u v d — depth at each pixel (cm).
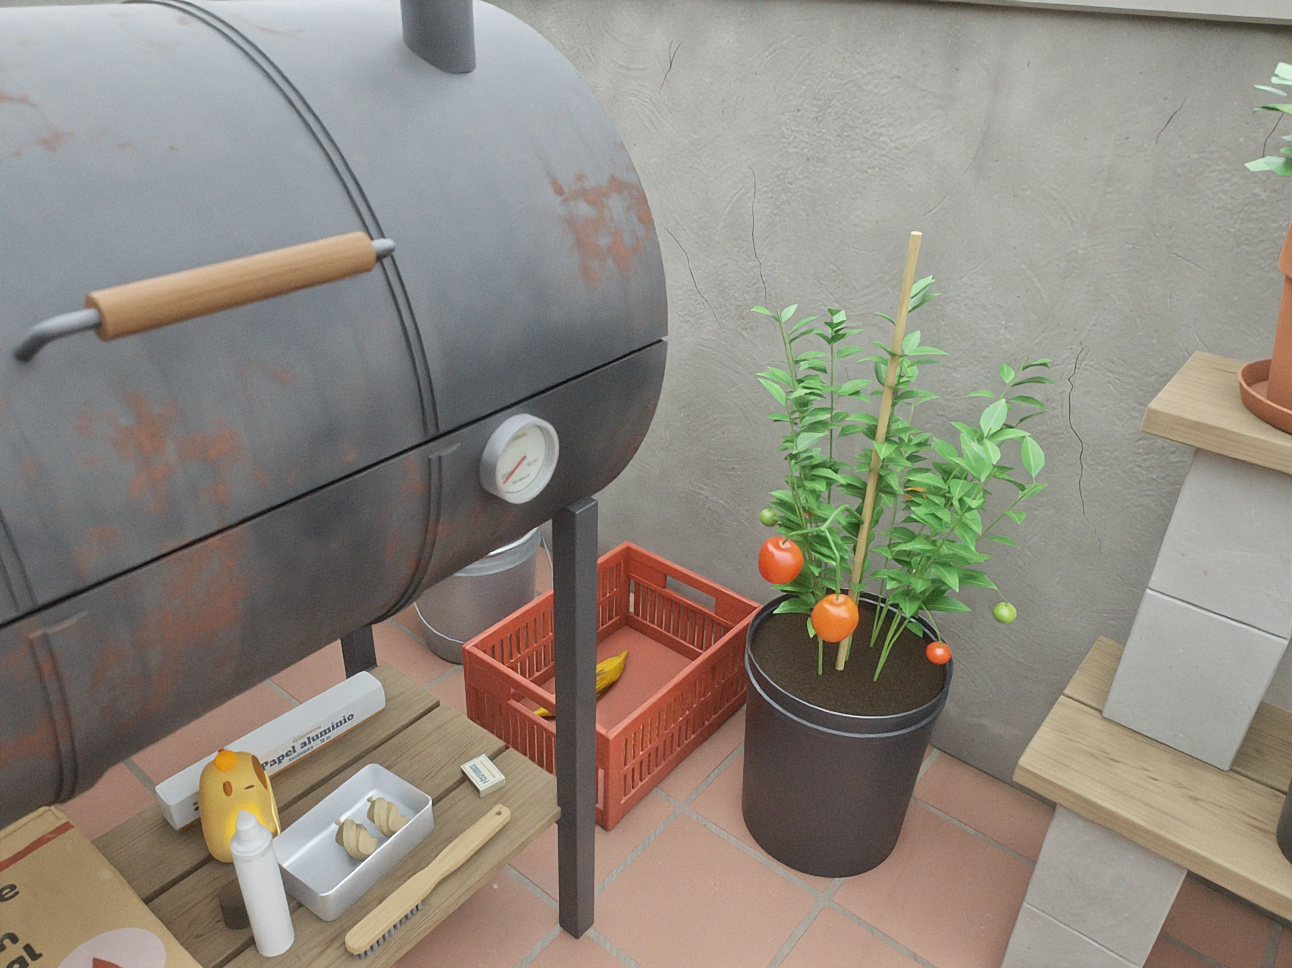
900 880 144.5
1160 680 110.3
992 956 134.1
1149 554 132.2
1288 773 109.7
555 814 123.1
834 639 115.9
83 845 103.8
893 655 140.9
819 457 120.3
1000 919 139.2
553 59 88.5
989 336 135.1
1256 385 100.6
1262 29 103.4
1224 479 98.0
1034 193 124.3
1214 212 112.5
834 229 144.1
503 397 78.9
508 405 83.2
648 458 186.9
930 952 134.3
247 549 64.5
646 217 89.4
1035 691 151.6
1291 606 98.5
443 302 72.8
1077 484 134.9
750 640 140.6
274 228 64.1
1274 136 106.3
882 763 131.3
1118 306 123.0
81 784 66.5
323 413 66.1
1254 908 141.9
